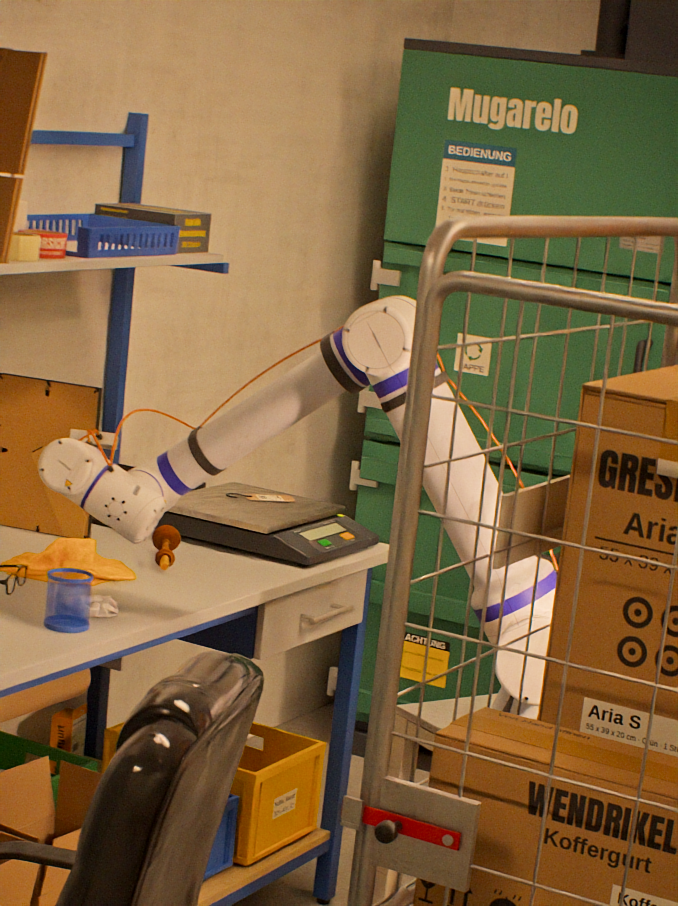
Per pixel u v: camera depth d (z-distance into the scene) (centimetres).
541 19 567.0
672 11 492.7
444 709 368.3
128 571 390.8
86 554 389.4
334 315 557.0
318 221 537.9
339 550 417.7
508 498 229.8
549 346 508.3
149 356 480.8
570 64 490.2
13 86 372.4
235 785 421.0
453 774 214.6
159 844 236.0
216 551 415.7
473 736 214.6
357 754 559.7
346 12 526.6
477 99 505.1
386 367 328.2
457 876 205.1
